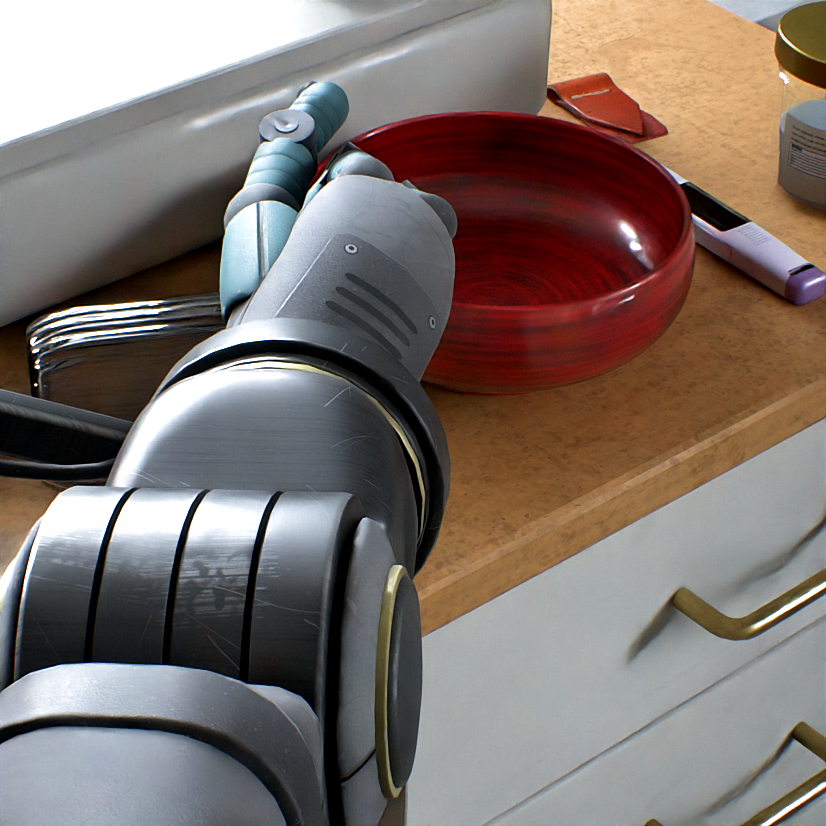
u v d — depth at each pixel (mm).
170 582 358
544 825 890
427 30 907
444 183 889
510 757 847
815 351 847
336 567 360
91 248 837
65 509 372
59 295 839
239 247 510
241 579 356
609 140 861
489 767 840
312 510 369
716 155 970
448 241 524
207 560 360
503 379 776
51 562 362
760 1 1287
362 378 445
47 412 446
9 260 814
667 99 1012
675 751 933
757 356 843
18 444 446
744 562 894
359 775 358
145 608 355
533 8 936
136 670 328
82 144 813
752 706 959
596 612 837
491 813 858
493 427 802
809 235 917
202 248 897
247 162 869
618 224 872
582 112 989
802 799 961
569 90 1002
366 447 415
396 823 825
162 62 843
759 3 1285
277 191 529
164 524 367
